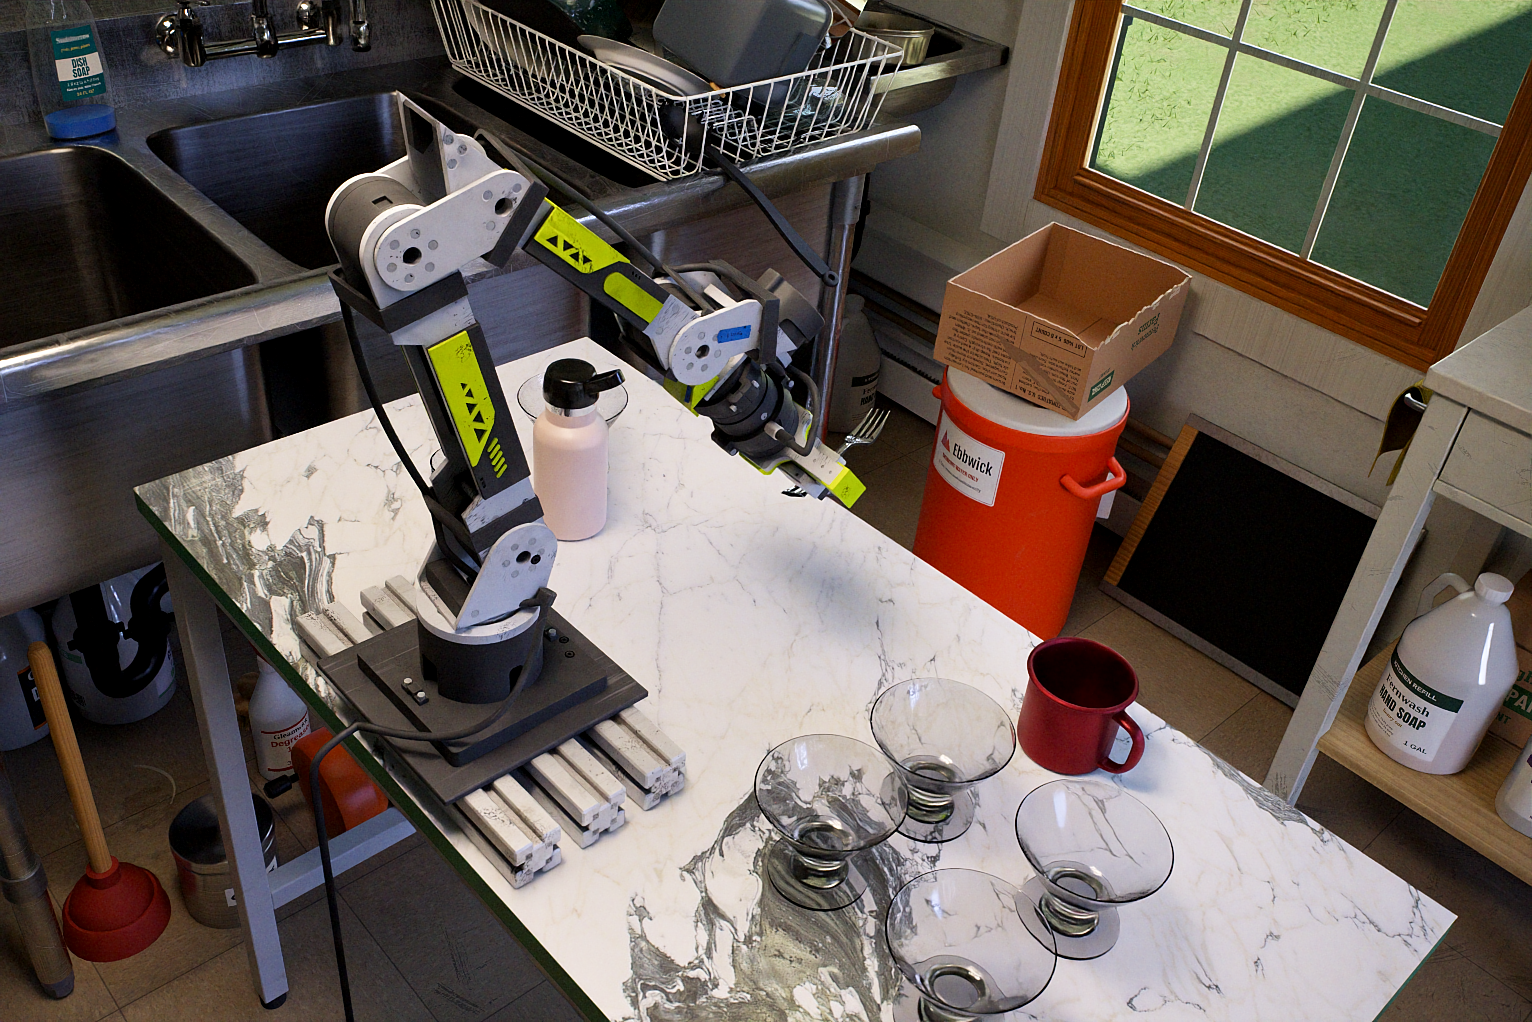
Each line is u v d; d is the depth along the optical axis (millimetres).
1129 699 1069
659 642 1195
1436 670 1869
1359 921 1011
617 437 1457
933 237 2881
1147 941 979
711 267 1014
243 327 1398
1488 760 1992
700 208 1762
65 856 1936
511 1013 1796
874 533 1356
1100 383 2205
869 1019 907
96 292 1846
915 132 1987
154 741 2126
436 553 1019
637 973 920
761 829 1032
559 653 1082
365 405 1631
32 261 1774
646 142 2359
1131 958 965
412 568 1248
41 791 2027
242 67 1940
